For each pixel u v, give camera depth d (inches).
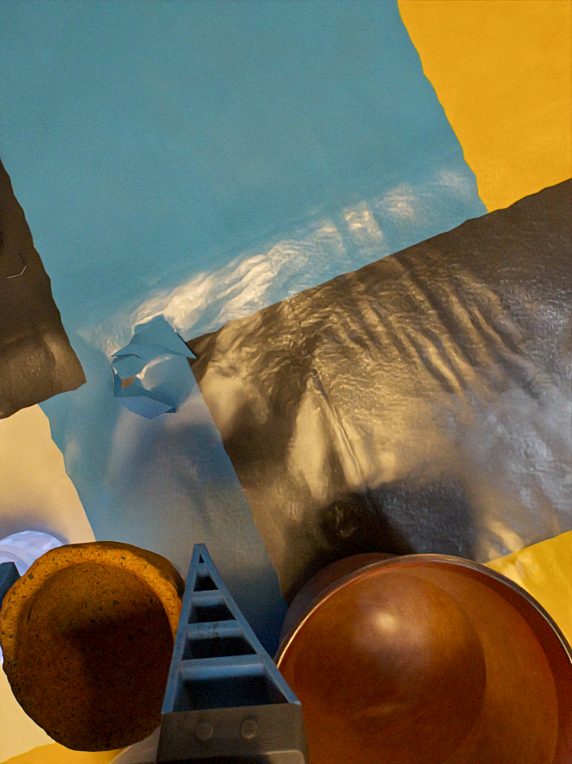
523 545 17.58
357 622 17.53
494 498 17.66
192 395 18.30
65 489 18.61
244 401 18.22
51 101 18.75
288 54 18.21
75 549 8.17
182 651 7.12
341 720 16.67
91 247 18.58
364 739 16.38
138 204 18.51
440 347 17.81
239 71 18.32
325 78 18.12
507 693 14.27
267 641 18.11
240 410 18.23
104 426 18.49
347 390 17.98
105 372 18.42
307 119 18.15
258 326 18.21
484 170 17.69
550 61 17.62
